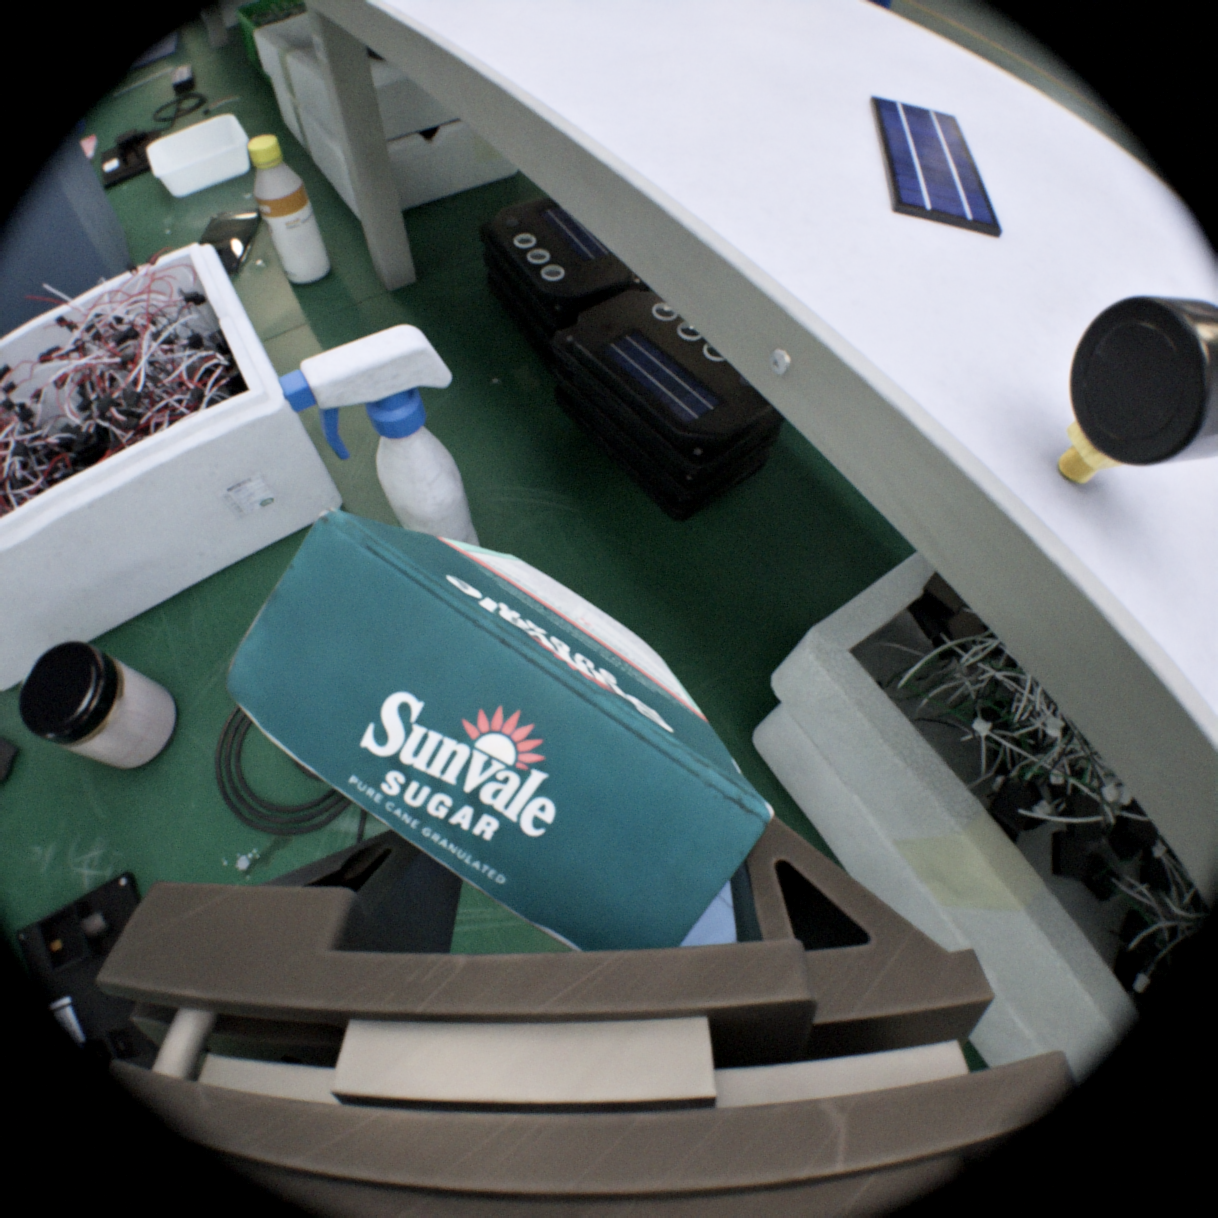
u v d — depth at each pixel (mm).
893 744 314
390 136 723
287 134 916
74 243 541
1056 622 149
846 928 94
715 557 553
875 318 182
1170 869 304
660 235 215
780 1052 66
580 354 504
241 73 1067
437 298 710
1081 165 256
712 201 209
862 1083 57
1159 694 130
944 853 310
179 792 437
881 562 557
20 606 415
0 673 445
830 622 347
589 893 95
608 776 95
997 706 355
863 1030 80
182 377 465
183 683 478
